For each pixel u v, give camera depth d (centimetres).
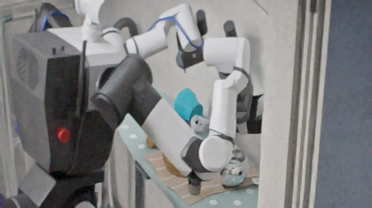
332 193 180.7
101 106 219.9
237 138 316.9
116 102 216.3
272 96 182.2
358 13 165.1
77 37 237.1
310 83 171.1
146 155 299.1
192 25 271.8
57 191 239.2
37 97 223.6
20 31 390.1
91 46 232.3
